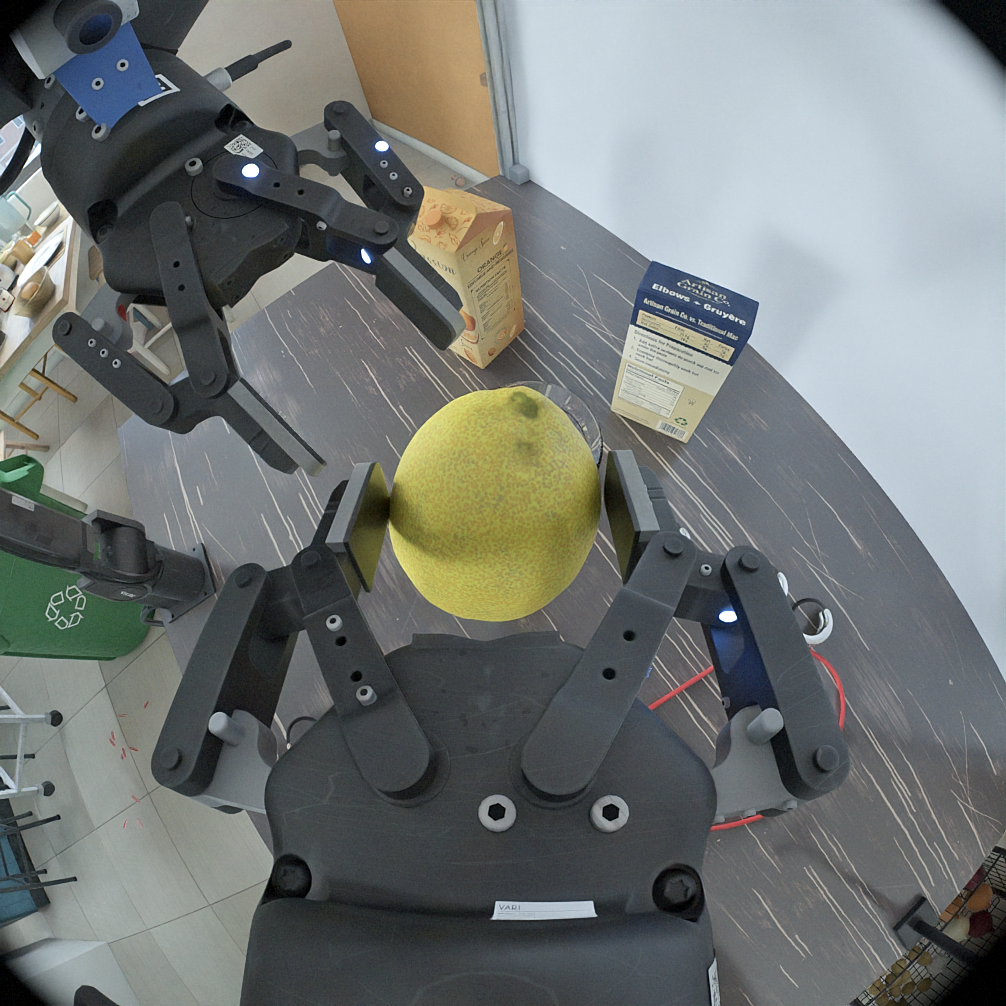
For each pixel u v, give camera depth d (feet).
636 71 1.208
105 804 3.602
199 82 0.303
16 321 3.010
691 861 0.173
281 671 0.346
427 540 0.421
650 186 1.638
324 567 0.341
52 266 3.236
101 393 5.739
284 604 0.342
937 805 1.030
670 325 1.164
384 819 0.203
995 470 0.931
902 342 1.074
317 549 0.357
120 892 3.186
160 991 2.664
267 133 0.380
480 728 0.242
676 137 1.326
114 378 0.348
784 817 1.171
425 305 0.452
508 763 0.225
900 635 1.301
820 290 1.267
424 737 0.214
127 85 0.236
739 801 0.206
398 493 0.449
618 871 0.174
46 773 3.771
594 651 0.254
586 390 1.797
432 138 5.976
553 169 2.088
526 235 2.150
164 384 0.418
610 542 1.587
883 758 1.162
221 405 0.401
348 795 0.213
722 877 1.134
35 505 0.948
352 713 0.231
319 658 0.262
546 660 0.273
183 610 1.685
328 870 0.180
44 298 2.854
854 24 0.513
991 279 0.667
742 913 1.065
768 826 1.171
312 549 0.357
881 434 1.367
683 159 1.384
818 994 0.838
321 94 5.973
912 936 0.807
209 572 1.732
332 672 0.254
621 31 1.094
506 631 1.532
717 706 1.351
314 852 0.187
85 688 4.125
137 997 2.586
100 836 3.455
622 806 0.193
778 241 1.292
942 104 0.489
